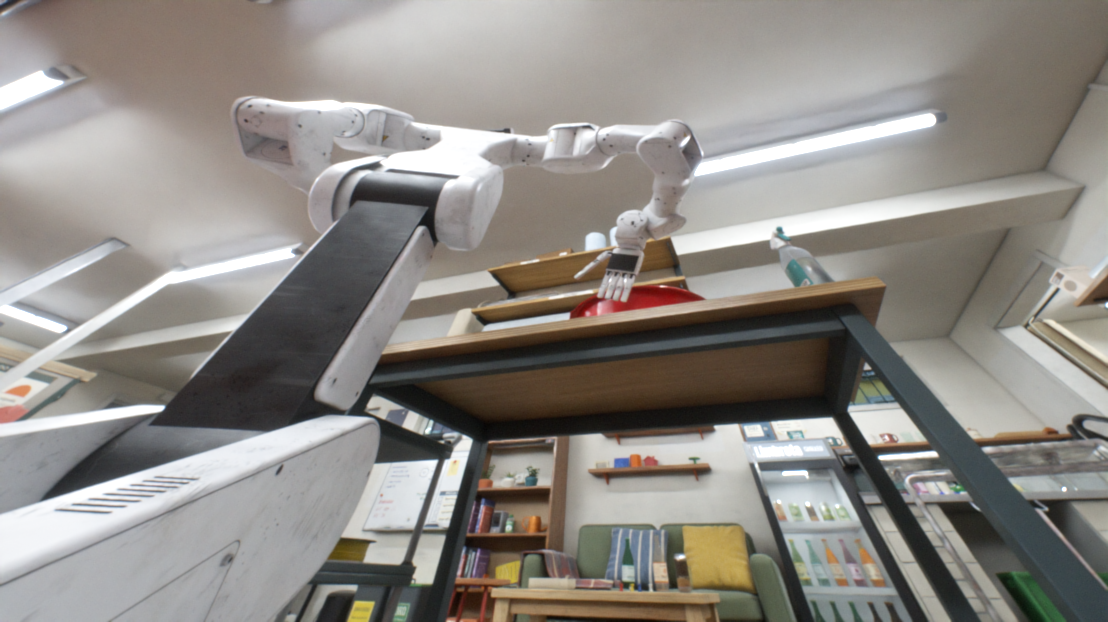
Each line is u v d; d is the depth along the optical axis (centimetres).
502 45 159.5
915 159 197.9
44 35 159.6
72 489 23.3
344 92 176.0
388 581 84.5
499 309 141.2
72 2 150.2
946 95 172.3
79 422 24.5
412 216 49.7
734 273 271.8
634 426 107.4
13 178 217.7
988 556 218.3
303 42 159.9
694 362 87.2
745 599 181.5
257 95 177.8
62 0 149.8
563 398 105.3
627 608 144.7
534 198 222.3
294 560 24.1
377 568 83.2
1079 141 180.0
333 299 38.0
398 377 85.0
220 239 253.9
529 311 141.9
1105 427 218.5
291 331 34.7
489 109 181.1
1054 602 36.1
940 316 309.3
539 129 188.6
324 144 68.0
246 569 19.6
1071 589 35.0
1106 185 175.6
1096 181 179.0
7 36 160.2
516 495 317.8
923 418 49.8
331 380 32.5
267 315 35.7
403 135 89.5
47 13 153.3
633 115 182.1
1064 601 34.6
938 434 47.8
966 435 46.9
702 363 87.5
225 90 176.3
